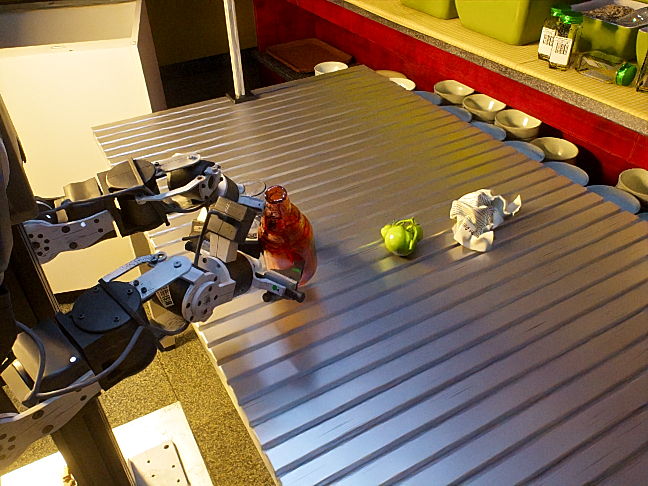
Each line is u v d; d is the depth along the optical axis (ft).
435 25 5.038
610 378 2.412
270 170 3.873
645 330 2.627
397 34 5.538
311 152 4.066
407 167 3.901
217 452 4.998
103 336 1.687
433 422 2.275
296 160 4.005
